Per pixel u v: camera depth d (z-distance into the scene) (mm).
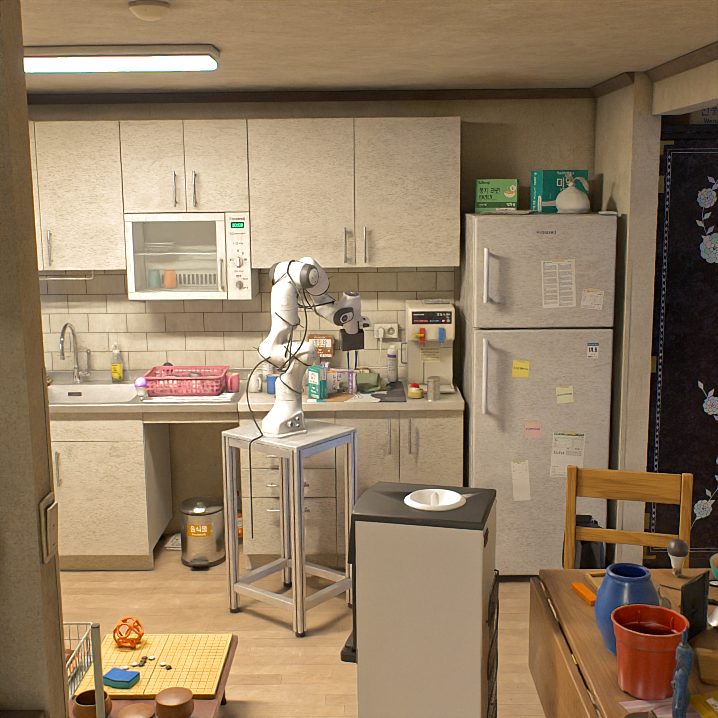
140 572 4697
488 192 4650
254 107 4834
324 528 4615
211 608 4285
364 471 4565
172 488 5179
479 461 4414
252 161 4561
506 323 4304
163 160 4564
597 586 2650
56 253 4644
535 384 4350
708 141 4241
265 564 4718
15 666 1825
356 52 3441
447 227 4605
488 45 3305
